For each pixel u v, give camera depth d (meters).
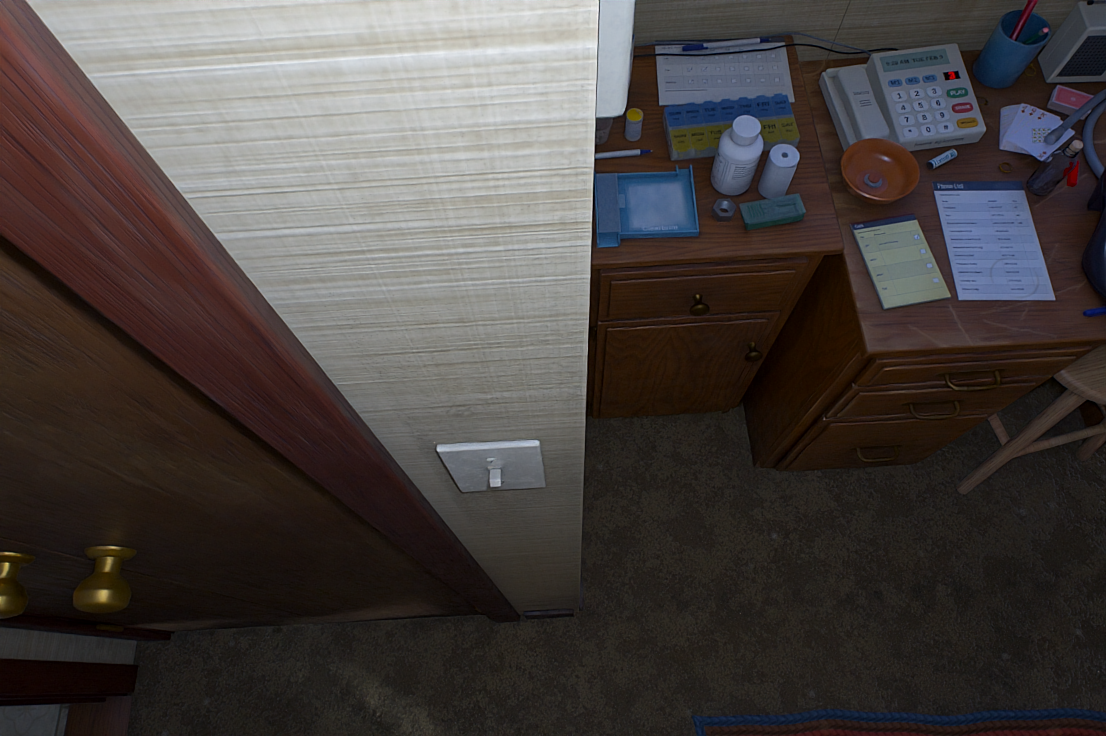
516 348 0.358
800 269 1.119
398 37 0.185
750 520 1.706
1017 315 1.077
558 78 0.200
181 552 0.804
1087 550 1.653
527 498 0.641
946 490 1.718
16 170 0.202
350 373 0.376
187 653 1.634
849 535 1.685
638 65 1.216
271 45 0.186
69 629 1.320
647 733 1.538
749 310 1.236
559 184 0.243
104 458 0.492
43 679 1.332
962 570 1.645
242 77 0.195
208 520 0.671
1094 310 1.065
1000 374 1.159
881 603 1.624
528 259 0.284
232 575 0.965
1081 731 1.504
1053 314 1.075
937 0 1.199
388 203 0.247
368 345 0.347
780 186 1.070
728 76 1.198
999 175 1.175
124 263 0.246
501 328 0.337
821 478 1.739
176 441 0.468
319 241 0.266
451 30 0.184
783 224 1.083
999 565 1.647
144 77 0.193
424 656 1.614
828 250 1.067
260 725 1.571
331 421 0.396
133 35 0.181
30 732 1.581
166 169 0.226
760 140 1.032
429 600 1.332
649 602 1.642
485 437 0.481
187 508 0.627
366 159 0.227
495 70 0.197
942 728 1.515
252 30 0.181
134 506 0.612
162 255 0.243
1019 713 1.521
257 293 0.289
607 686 1.577
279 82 0.197
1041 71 1.257
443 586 1.166
